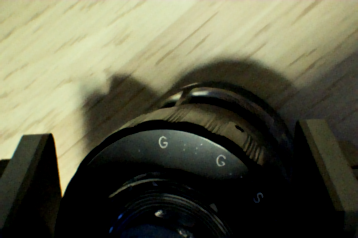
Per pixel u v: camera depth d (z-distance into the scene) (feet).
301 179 0.427
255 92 0.556
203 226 0.388
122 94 0.592
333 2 0.523
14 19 0.608
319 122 0.424
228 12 0.549
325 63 0.535
